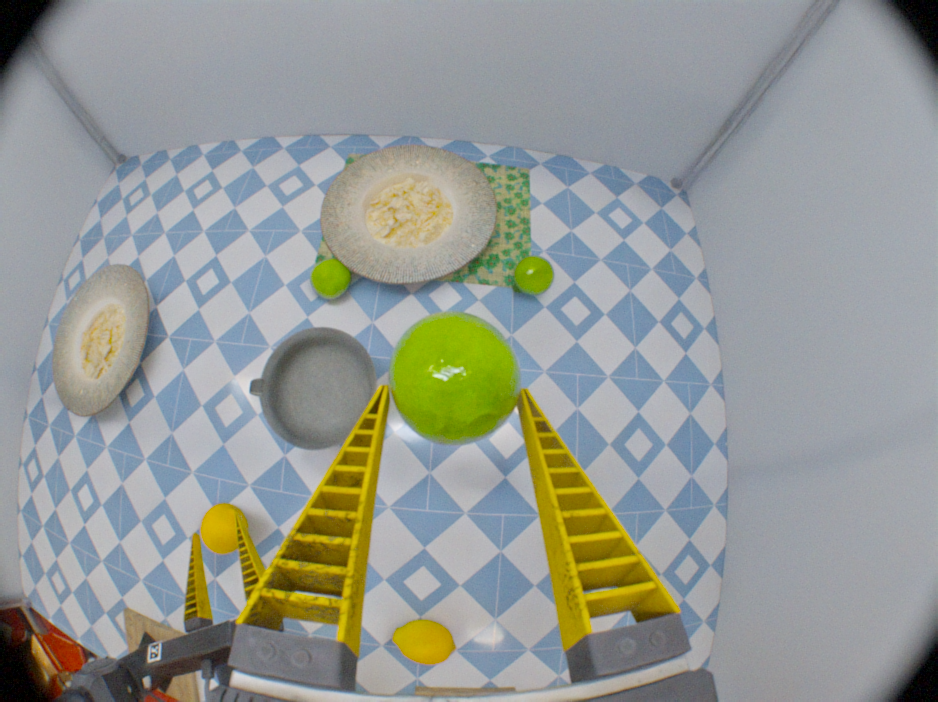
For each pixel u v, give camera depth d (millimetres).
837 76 254
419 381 140
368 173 556
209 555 409
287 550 92
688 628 438
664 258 624
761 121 433
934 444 173
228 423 469
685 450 524
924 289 197
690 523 491
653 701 56
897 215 222
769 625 333
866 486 255
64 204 459
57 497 377
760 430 460
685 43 384
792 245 408
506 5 381
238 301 523
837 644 212
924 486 175
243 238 555
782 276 432
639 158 645
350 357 473
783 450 406
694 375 563
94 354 435
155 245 536
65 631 293
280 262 548
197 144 611
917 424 200
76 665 593
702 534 487
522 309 564
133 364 424
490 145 660
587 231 621
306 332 429
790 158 387
